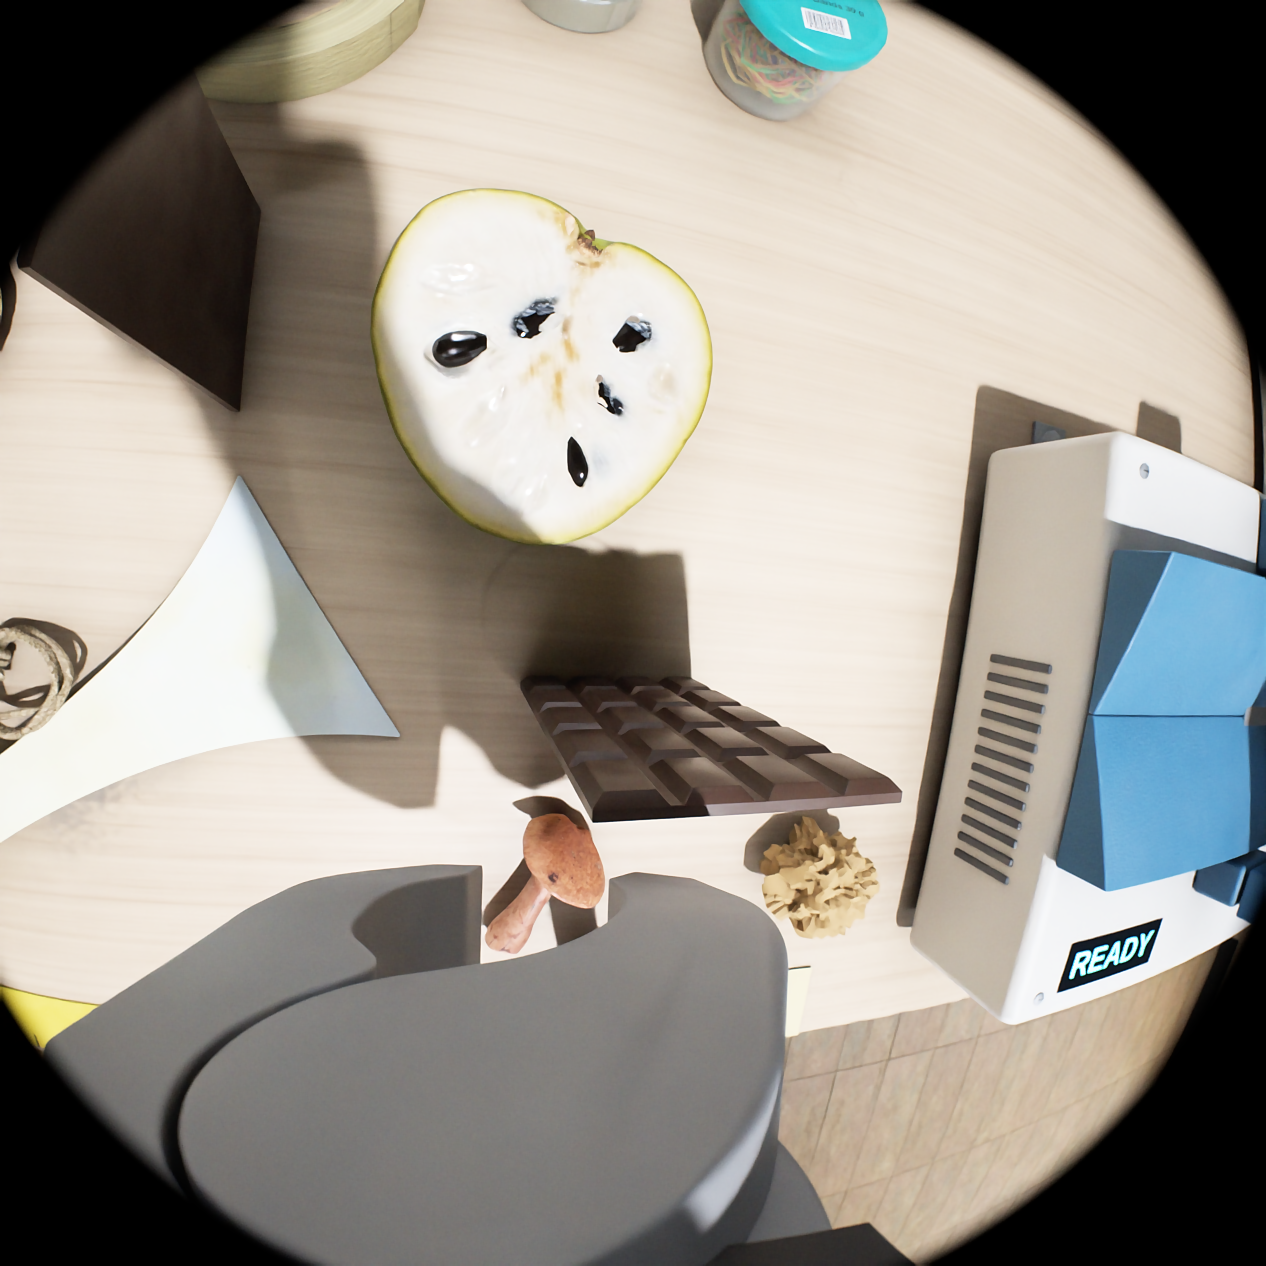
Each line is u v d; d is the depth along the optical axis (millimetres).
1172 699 213
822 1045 1456
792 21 175
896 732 276
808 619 257
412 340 164
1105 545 204
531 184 206
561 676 233
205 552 193
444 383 167
